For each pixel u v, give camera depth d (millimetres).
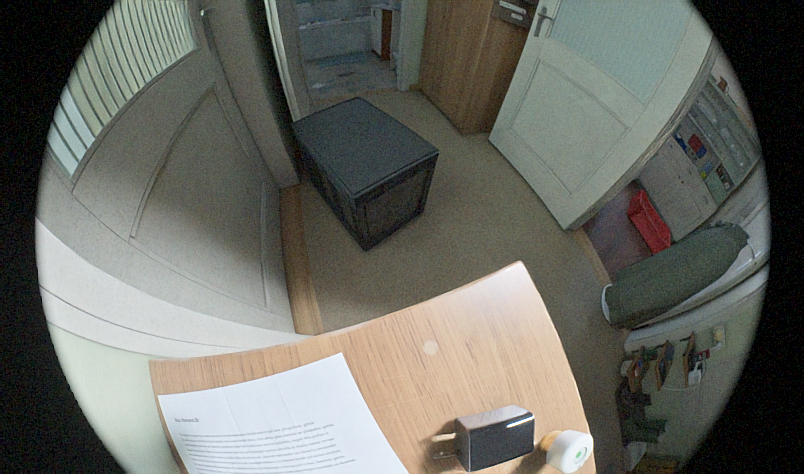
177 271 266
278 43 548
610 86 536
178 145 310
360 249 1017
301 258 966
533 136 1152
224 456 59
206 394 84
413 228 1095
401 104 1727
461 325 133
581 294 952
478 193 1248
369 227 877
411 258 1013
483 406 105
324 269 953
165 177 267
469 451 69
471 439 72
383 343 125
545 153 1118
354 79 2010
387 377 114
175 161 302
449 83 1363
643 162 570
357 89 1864
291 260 956
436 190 1233
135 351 65
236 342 248
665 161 1140
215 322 217
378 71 2167
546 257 1061
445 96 1481
